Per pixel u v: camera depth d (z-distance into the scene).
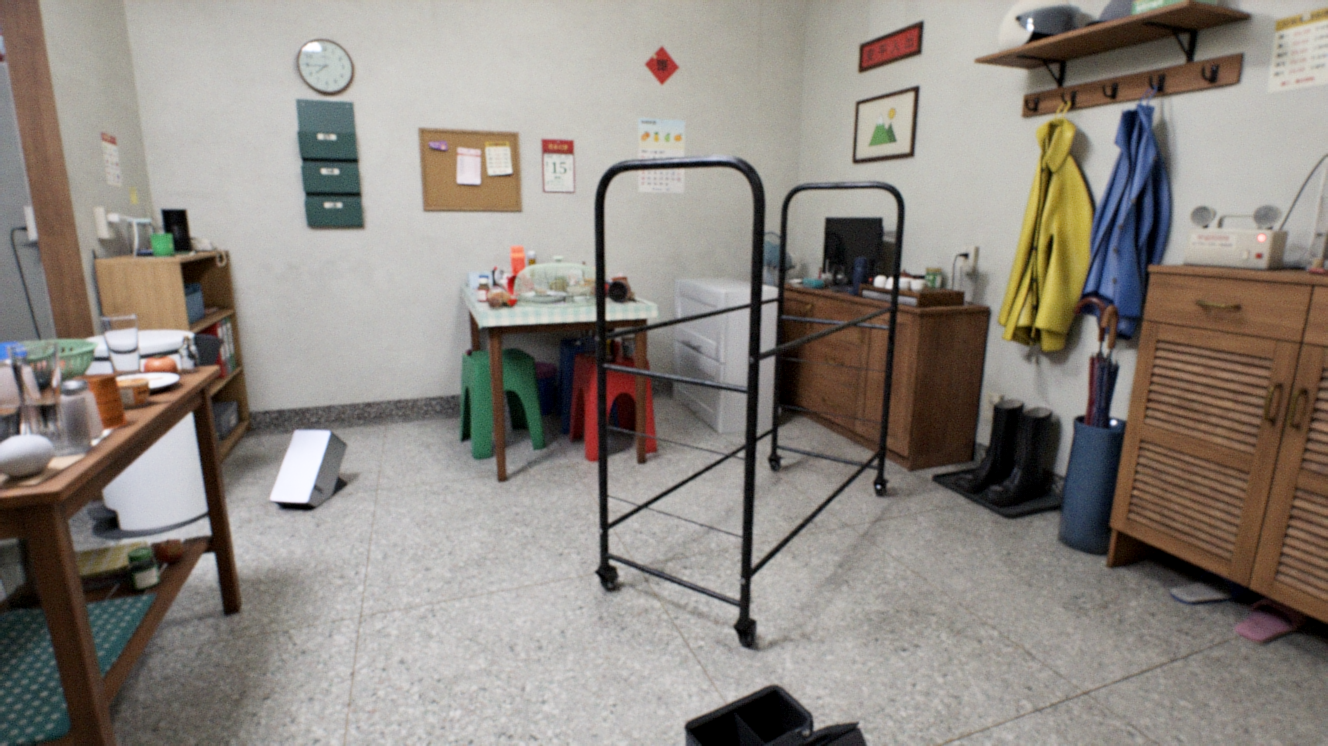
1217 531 1.823
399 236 3.572
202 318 3.013
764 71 4.127
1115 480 2.170
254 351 3.433
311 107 3.301
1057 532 2.400
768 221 4.348
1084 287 2.347
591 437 3.065
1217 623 1.848
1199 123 2.113
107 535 2.300
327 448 2.630
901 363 2.961
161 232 3.185
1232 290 1.745
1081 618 1.875
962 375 2.975
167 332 2.426
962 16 2.991
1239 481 1.766
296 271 3.429
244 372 3.436
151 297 2.580
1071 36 2.194
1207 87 2.069
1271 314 1.665
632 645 1.752
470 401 3.132
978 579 2.083
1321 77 1.810
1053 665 1.675
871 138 3.634
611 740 1.428
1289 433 1.646
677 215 4.114
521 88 3.641
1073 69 2.508
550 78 3.684
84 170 2.502
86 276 2.466
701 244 4.211
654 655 1.712
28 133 2.298
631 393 3.114
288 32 3.205
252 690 1.564
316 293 3.483
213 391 2.913
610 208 3.955
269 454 3.137
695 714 1.506
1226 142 2.045
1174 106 2.180
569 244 3.911
